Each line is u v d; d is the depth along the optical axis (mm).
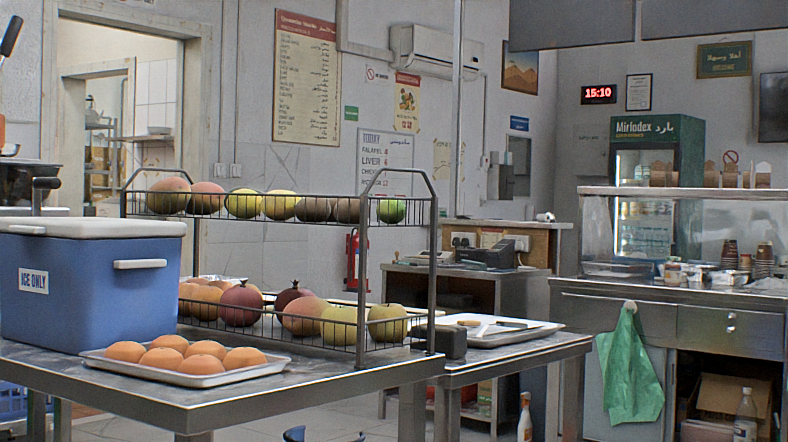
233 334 1792
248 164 5295
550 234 4771
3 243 1636
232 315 1709
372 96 6177
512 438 4422
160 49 6059
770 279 3796
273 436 4340
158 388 1275
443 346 1738
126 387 1275
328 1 5791
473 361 1729
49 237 1543
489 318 2256
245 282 1751
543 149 8116
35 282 1569
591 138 7904
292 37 5527
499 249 4572
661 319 3760
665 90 7631
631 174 7551
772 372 4076
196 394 1244
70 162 6919
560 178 8264
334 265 5930
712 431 3757
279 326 1751
